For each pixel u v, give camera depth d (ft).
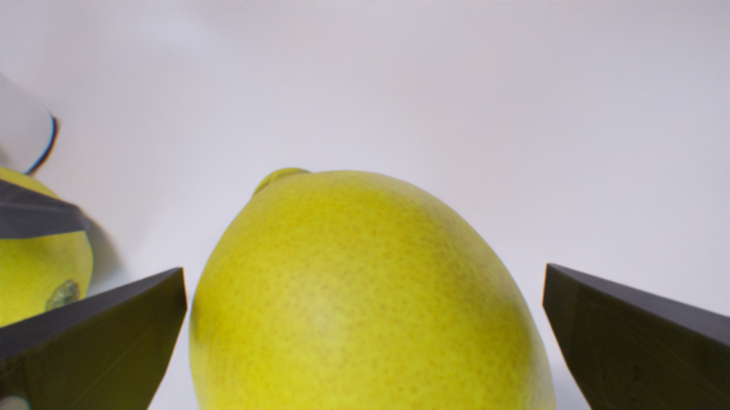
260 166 0.798
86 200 0.823
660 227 0.653
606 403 0.277
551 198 0.695
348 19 0.915
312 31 0.916
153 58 0.951
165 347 0.307
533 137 0.743
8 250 0.572
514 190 0.710
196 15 0.987
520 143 0.742
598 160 0.710
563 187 0.700
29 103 0.843
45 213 0.357
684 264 0.627
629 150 0.709
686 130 0.709
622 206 0.674
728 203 0.653
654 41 0.787
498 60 0.818
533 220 0.685
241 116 0.851
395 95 0.819
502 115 0.769
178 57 0.941
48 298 0.606
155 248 0.760
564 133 0.738
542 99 0.771
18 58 1.014
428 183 0.737
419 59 0.846
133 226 0.785
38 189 0.657
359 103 0.824
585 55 0.795
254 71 0.894
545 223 0.680
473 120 0.774
